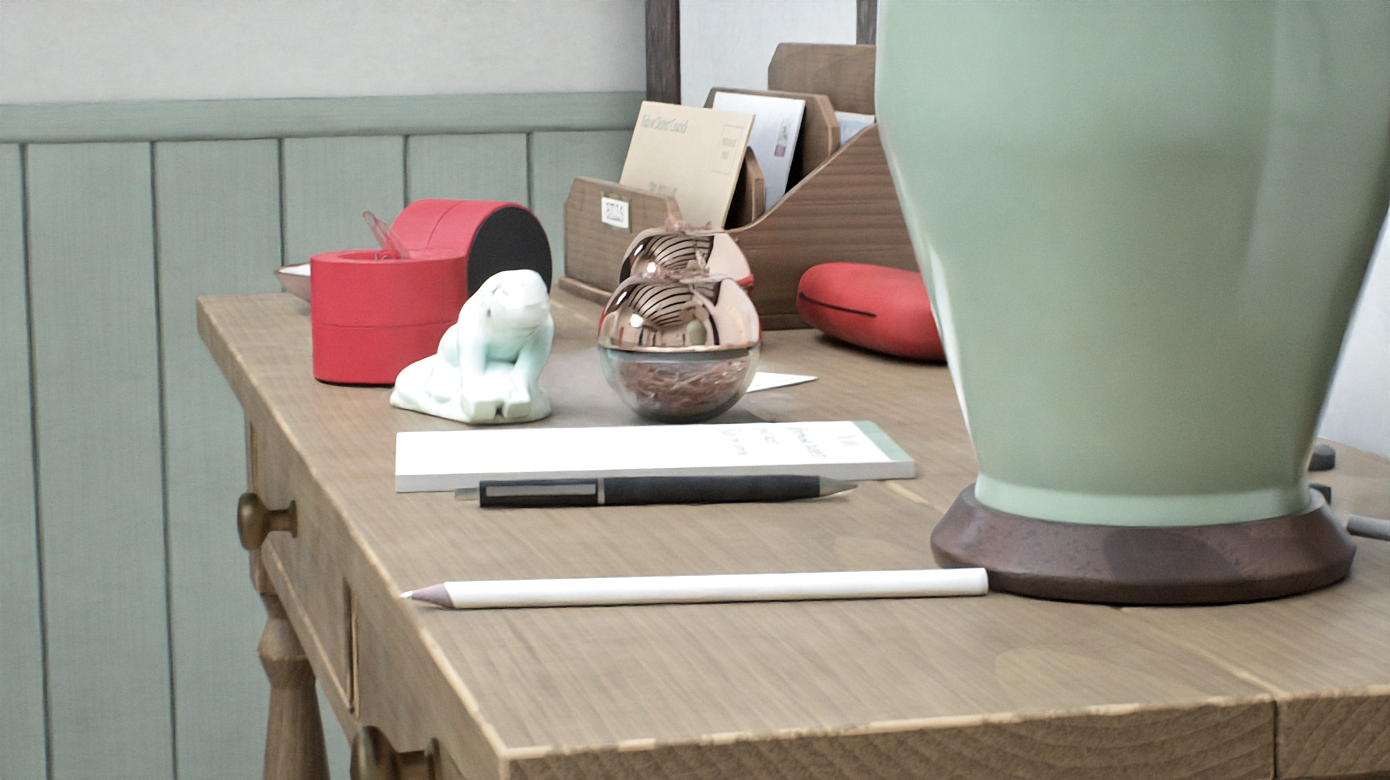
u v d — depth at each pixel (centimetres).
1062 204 81.6
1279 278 82.4
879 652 78.5
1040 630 80.9
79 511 233.2
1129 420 83.7
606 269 167.1
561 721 71.4
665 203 154.3
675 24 228.0
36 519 232.6
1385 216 85.2
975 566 86.4
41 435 231.7
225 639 237.4
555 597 84.5
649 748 69.5
